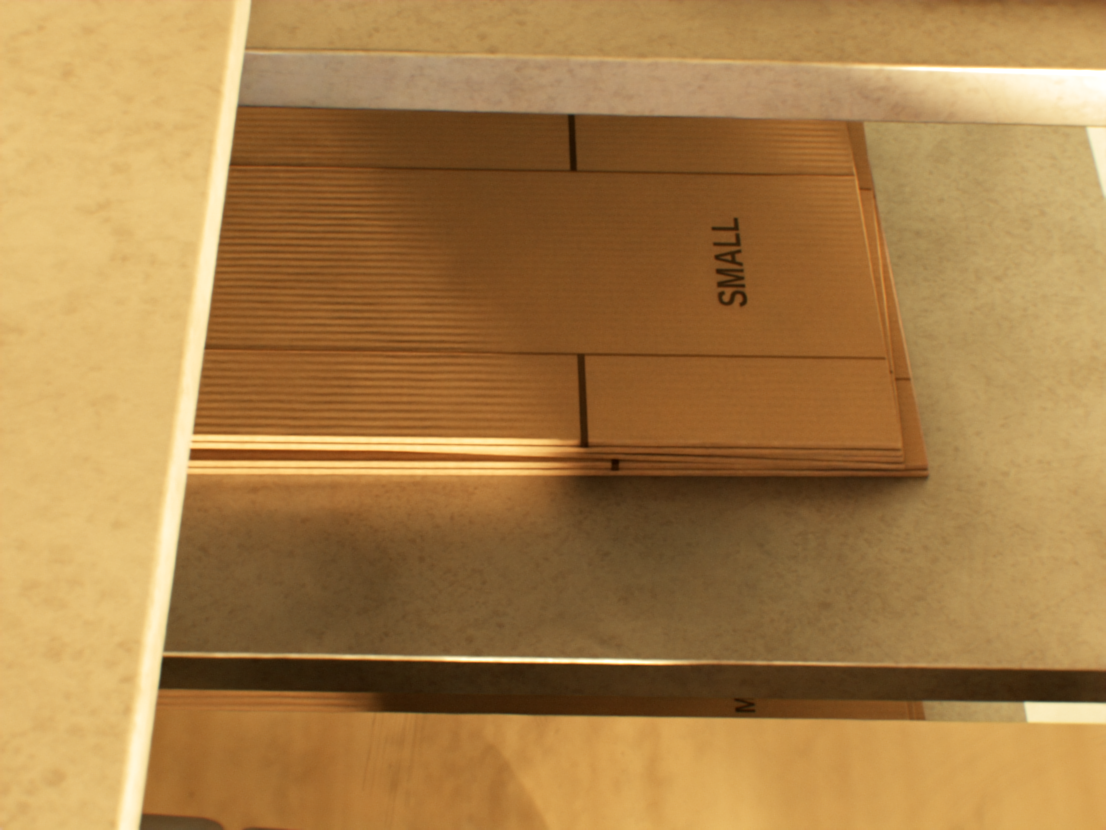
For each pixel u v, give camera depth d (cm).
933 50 99.8
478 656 125.1
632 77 99.2
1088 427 138.7
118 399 49.7
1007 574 130.5
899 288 146.6
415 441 132.5
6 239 53.1
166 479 48.2
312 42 98.6
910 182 153.8
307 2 100.5
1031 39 100.6
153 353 50.7
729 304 140.9
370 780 119.3
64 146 55.4
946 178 154.2
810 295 141.8
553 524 131.8
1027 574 130.6
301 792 118.6
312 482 133.4
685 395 135.5
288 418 133.0
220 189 56.3
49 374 50.1
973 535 132.4
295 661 125.0
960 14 101.6
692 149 151.0
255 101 99.9
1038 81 99.6
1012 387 140.8
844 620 127.8
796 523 132.6
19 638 45.1
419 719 122.1
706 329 139.4
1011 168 155.2
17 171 54.7
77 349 50.7
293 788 118.8
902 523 132.9
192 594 127.3
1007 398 140.2
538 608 127.6
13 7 59.1
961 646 126.8
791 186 148.8
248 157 148.9
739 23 100.6
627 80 99.3
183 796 118.2
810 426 134.1
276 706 166.8
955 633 127.4
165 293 52.0
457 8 100.6
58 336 50.9
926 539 132.1
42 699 44.1
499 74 99.1
